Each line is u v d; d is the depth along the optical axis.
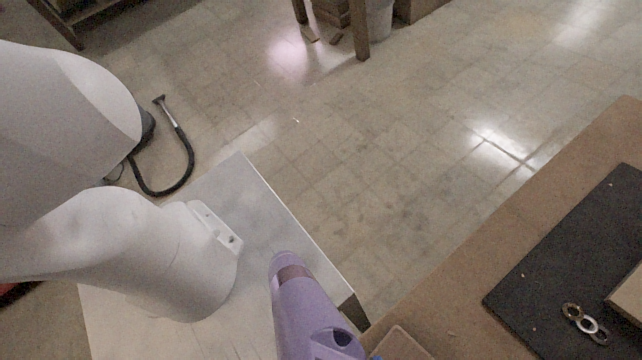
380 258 1.305
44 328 1.429
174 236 0.395
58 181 0.239
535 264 0.422
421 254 1.281
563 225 0.442
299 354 0.119
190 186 0.634
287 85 2.021
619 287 0.380
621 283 0.386
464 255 0.450
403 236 1.337
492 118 1.576
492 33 1.917
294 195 1.556
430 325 0.411
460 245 0.459
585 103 1.518
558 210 0.458
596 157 0.491
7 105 0.208
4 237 0.247
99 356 0.483
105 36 2.916
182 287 0.420
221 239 0.542
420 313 0.420
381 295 1.226
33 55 0.226
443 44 1.948
